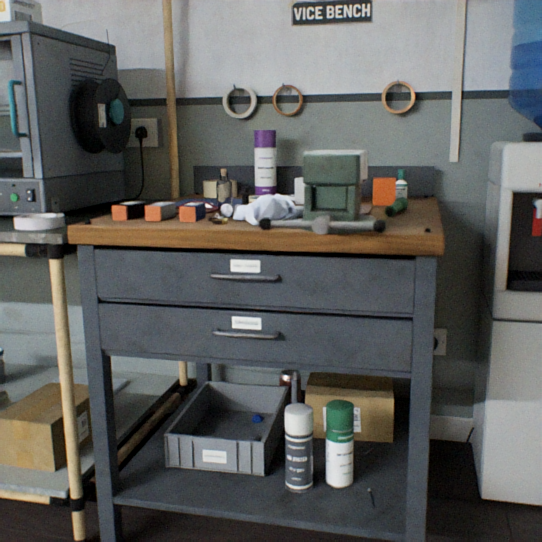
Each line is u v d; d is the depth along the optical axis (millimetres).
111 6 1944
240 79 1900
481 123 1770
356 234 1142
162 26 1921
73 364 2253
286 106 1885
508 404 1565
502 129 1761
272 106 1895
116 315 1309
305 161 1070
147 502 1395
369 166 1817
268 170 1804
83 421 1626
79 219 1520
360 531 1289
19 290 2239
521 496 1608
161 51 1938
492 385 1564
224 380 2127
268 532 1528
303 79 1857
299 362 1237
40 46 1443
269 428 1537
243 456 1490
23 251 1329
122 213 1336
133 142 1977
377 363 1200
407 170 1795
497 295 1514
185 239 1221
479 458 1693
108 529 1431
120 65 1977
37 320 2248
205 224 1271
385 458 1571
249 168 1900
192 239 1218
